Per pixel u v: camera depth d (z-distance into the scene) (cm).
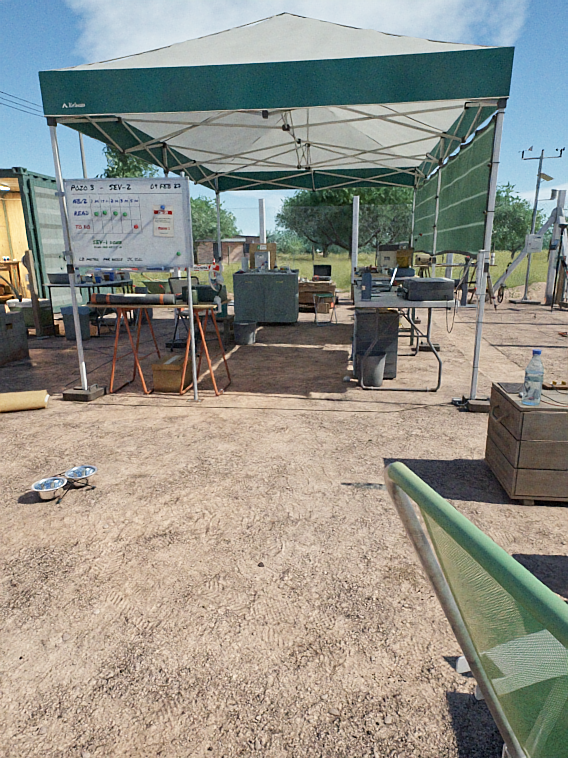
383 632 154.8
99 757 119.1
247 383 444.0
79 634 155.9
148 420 349.2
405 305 379.6
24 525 217.5
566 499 227.1
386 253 726.2
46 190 906.6
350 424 337.6
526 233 3787.1
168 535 208.0
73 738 123.7
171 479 258.8
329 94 328.4
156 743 121.6
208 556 193.7
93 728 126.0
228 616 162.2
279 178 768.6
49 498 235.9
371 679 138.5
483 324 773.3
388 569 185.0
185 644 151.2
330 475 261.5
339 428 330.2
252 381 450.6
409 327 611.2
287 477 259.5
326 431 324.9
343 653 147.3
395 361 446.7
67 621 161.4
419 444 302.3
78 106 348.4
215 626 158.1
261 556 193.2
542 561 189.9
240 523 216.4
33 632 157.3
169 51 373.3
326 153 726.5
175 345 608.1
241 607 166.1
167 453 292.0
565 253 1019.6
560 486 225.8
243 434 320.9
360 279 592.4
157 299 385.3
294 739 122.3
